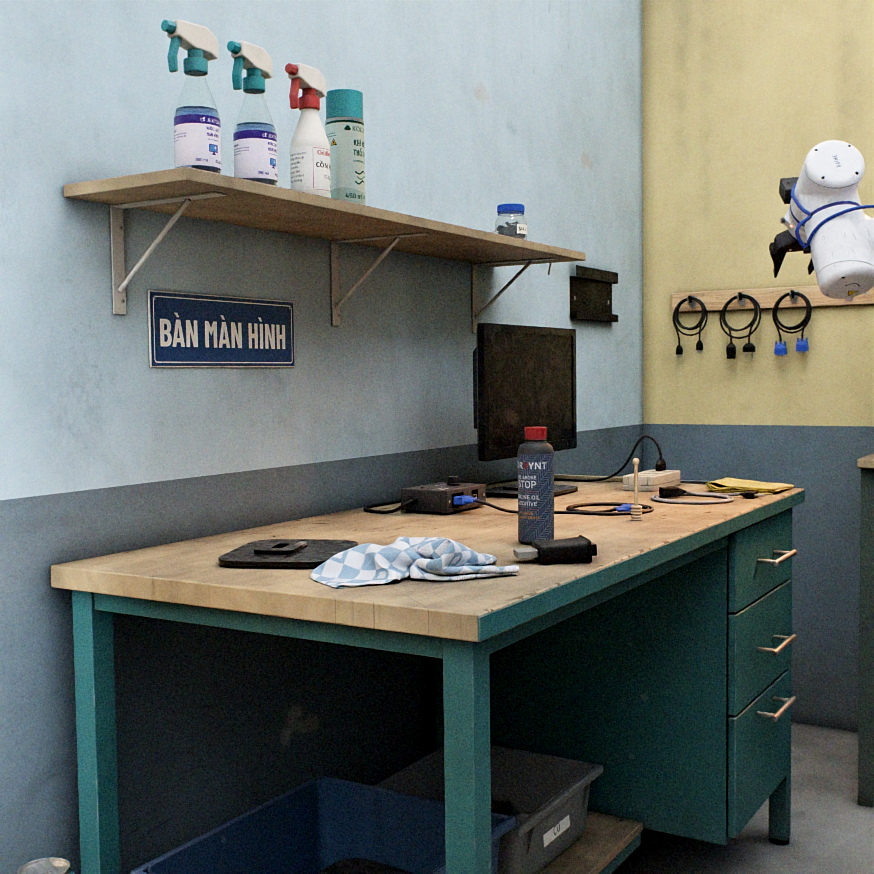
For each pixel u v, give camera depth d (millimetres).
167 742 1792
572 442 2617
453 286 2537
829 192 1909
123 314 1693
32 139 1548
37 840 1578
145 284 1733
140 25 1714
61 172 1591
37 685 1572
